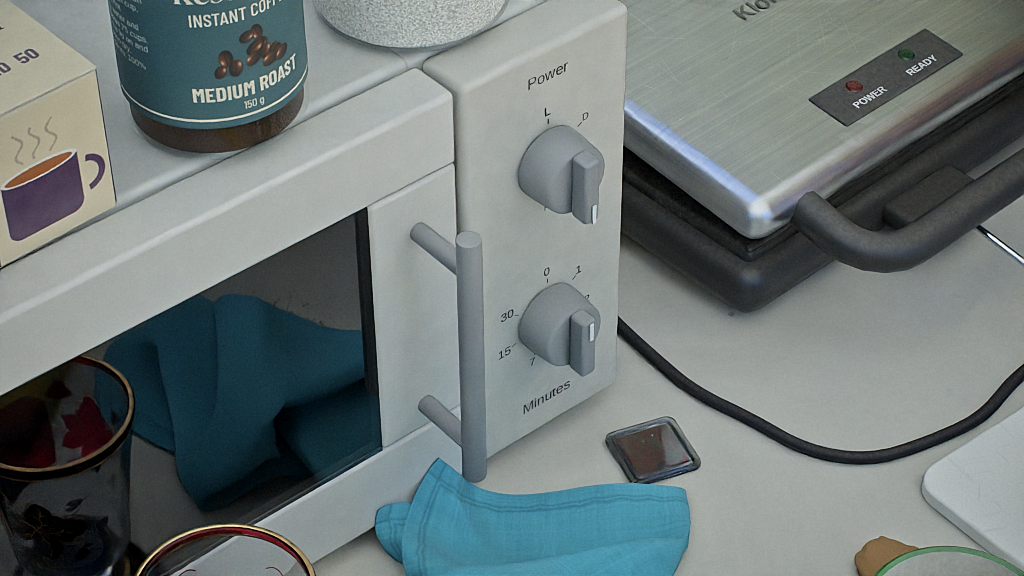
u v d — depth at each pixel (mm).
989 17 1353
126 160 992
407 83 1034
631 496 1185
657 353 1269
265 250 1002
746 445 1226
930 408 1245
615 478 1208
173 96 962
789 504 1194
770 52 1320
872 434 1231
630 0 1346
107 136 1004
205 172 988
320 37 1057
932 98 1302
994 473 1196
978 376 1263
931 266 1331
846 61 1318
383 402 1114
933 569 1051
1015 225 1357
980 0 1363
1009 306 1305
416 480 1166
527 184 1084
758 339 1286
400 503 1163
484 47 1054
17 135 910
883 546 1157
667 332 1291
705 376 1265
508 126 1066
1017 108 1378
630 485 1190
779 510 1191
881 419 1239
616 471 1212
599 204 1144
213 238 977
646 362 1273
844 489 1202
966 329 1291
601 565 1128
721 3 1349
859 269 1329
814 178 1252
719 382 1261
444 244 1048
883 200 1318
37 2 1079
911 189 1329
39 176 929
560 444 1227
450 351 1128
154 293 971
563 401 1215
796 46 1325
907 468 1212
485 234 1097
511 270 1125
